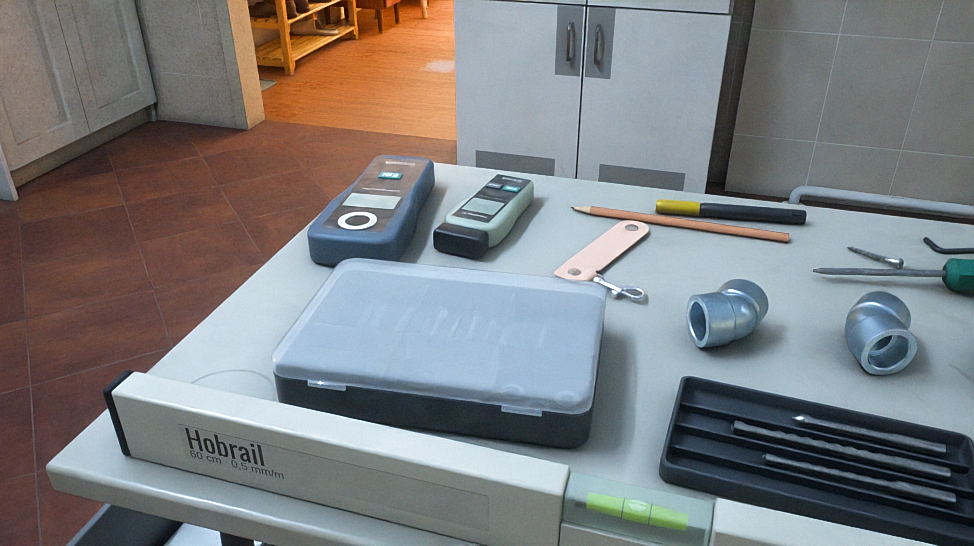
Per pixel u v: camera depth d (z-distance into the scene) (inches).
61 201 101.28
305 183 106.50
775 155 100.79
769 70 95.91
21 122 101.95
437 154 115.73
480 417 18.30
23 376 69.90
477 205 27.70
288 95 139.56
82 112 111.54
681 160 91.54
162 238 92.61
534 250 26.86
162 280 84.31
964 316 23.43
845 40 91.93
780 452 18.09
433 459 15.40
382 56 162.14
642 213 28.81
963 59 89.51
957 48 89.14
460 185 31.52
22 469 60.03
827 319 23.26
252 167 111.22
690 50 85.20
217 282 84.00
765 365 21.30
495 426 18.35
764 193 103.65
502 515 15.38
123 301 80.67
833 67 93.73
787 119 98.17
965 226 28.55
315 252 25.61
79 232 93.84
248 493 17.23
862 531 13.90
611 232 27.61
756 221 28.84
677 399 19.20
